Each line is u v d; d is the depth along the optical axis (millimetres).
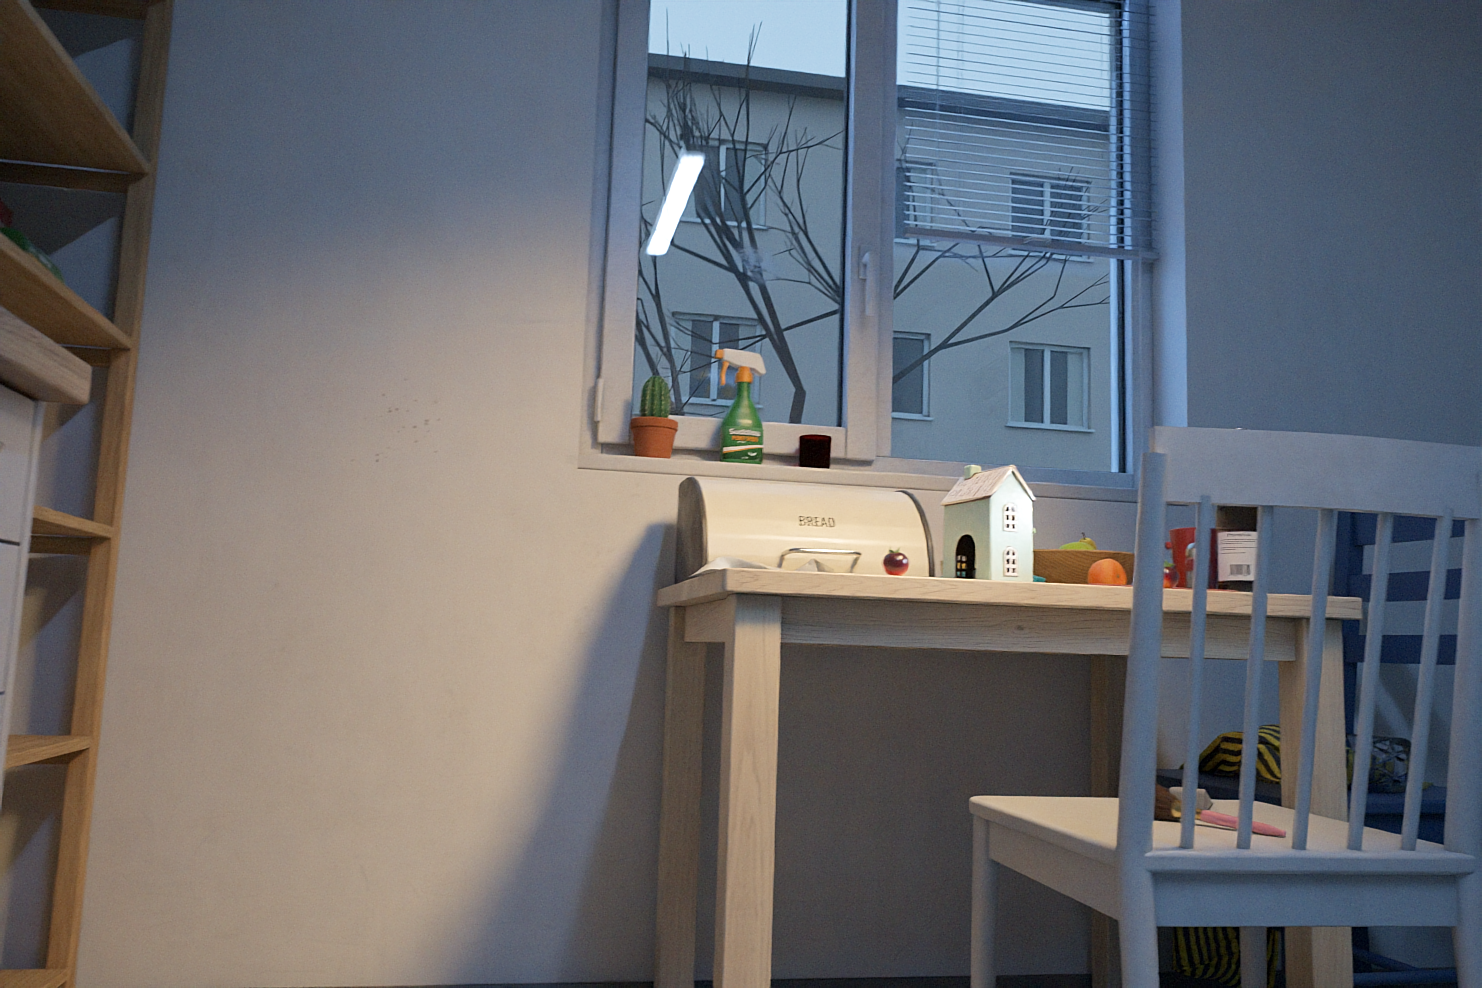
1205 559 1183
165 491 1977
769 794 1460
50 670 1911
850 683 2159
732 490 1910
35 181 1944
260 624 1980
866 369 2342
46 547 1879
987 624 1562
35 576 1924
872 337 2353
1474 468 1239
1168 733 2266
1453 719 1248
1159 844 1219
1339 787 1608
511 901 2003
